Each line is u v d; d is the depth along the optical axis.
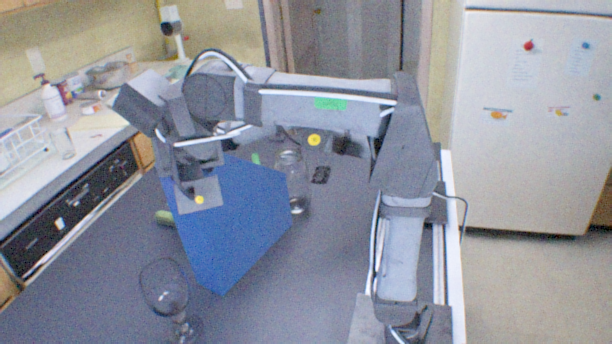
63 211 1.081
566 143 1.533
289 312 0.749
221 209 0.729
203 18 2.394
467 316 1.574
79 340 0.712
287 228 0.966
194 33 2.468
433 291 0.753
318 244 0.913
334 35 3.932
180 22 1.965
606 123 1.437
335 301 0.764
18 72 1.467
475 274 1.769
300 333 0.705
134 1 2.124
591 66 1.339
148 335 0.719
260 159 1.291
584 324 1.455
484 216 1.843
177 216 0.717
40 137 1.331
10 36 1.406
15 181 1.054
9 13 1.112
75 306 0.789
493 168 1.690
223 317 0.749
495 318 1.547
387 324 0.584
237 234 0.791
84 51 1.812
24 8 1.164
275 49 2.394
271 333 0.710
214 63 0.439
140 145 1.433
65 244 1.098
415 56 3.988
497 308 1.589
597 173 1.563
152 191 1.173
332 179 1.151
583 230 1.735
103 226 1.035
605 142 1.480
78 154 1.170
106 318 0.759
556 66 1.380
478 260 1.843
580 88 1.396
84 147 1.212
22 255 0.946
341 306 0.752
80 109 1.552
